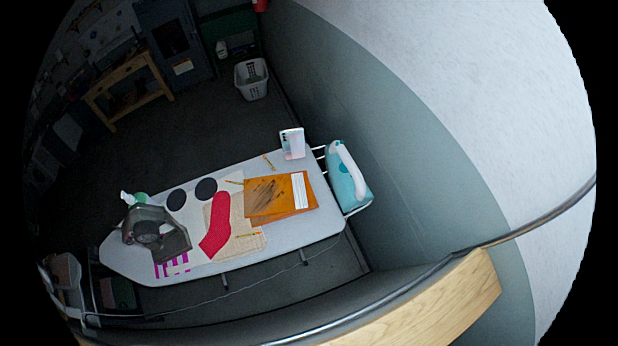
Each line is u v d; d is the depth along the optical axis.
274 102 2.189
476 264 0.314
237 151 1.864
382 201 0.828
